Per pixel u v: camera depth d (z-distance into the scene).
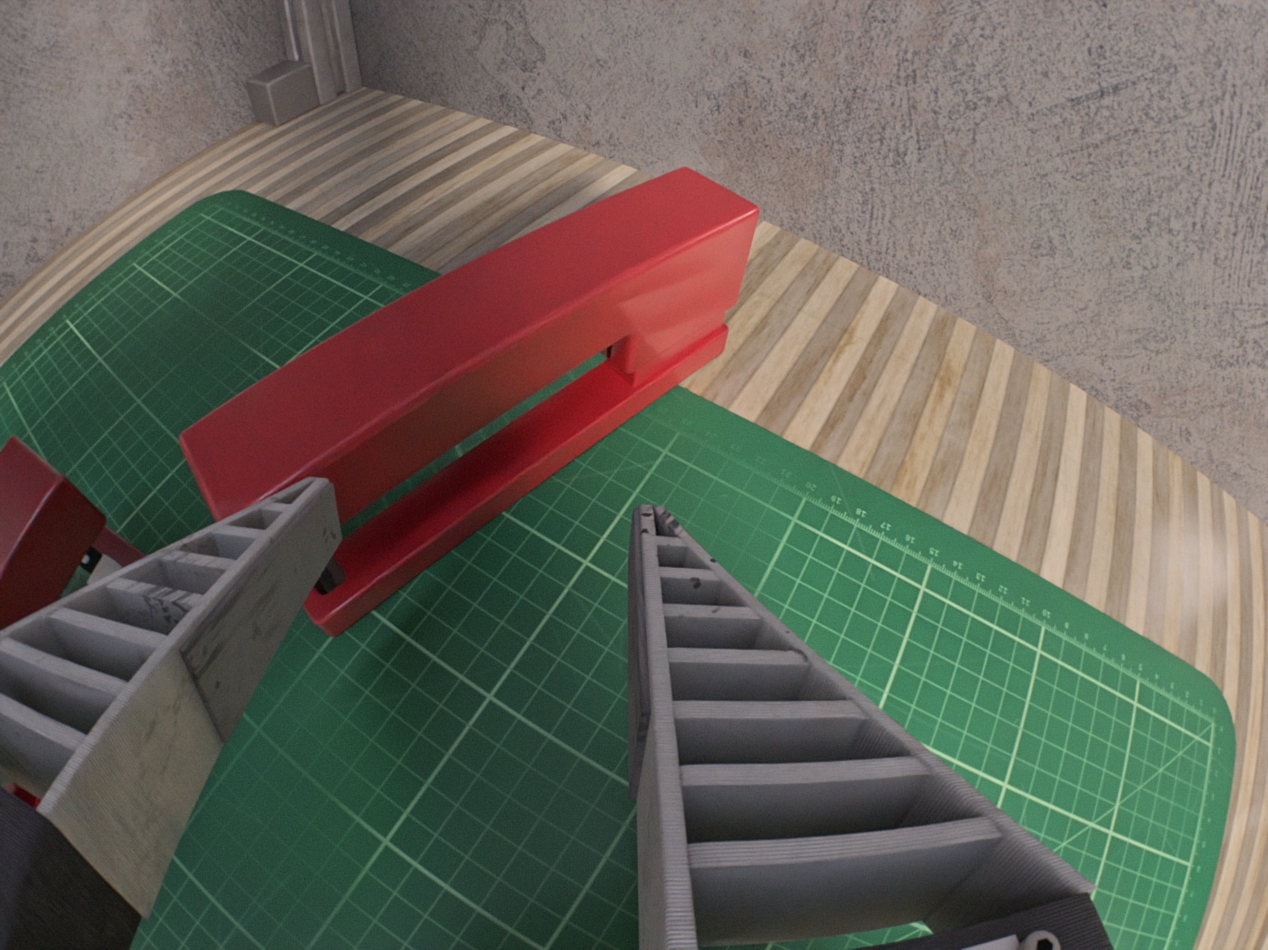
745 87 0.255
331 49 0.348
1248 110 0.127
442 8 0.301
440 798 0.141
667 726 0.056
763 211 0.302
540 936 0.124
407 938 0.119
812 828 0.055
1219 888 0.124
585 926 0.127
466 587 0.176
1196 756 0.155
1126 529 0.214
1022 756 0.157
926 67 0.204
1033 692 0.170
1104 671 0.175
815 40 0.221
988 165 0.218
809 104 0.245
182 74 0.281
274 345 0.224
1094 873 0.134
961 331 0.272
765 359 0.245
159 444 0.192
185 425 0.198
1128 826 0.142
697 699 0.069
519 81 0.318
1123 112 0.166
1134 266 0.205
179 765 0.053
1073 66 0.167
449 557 0.181
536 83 0.314
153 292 0.239
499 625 0.171
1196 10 0.116
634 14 0.253
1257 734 0.160
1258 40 0.103
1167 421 0.238
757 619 0.075
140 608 0.062
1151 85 0.151
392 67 0.357
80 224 0.272
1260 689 0.172
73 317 0.227
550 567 0.183
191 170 0.314
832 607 0.183
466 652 0.165
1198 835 0.137
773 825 0.054
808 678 0.068
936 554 0.197
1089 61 0.161
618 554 0.187
